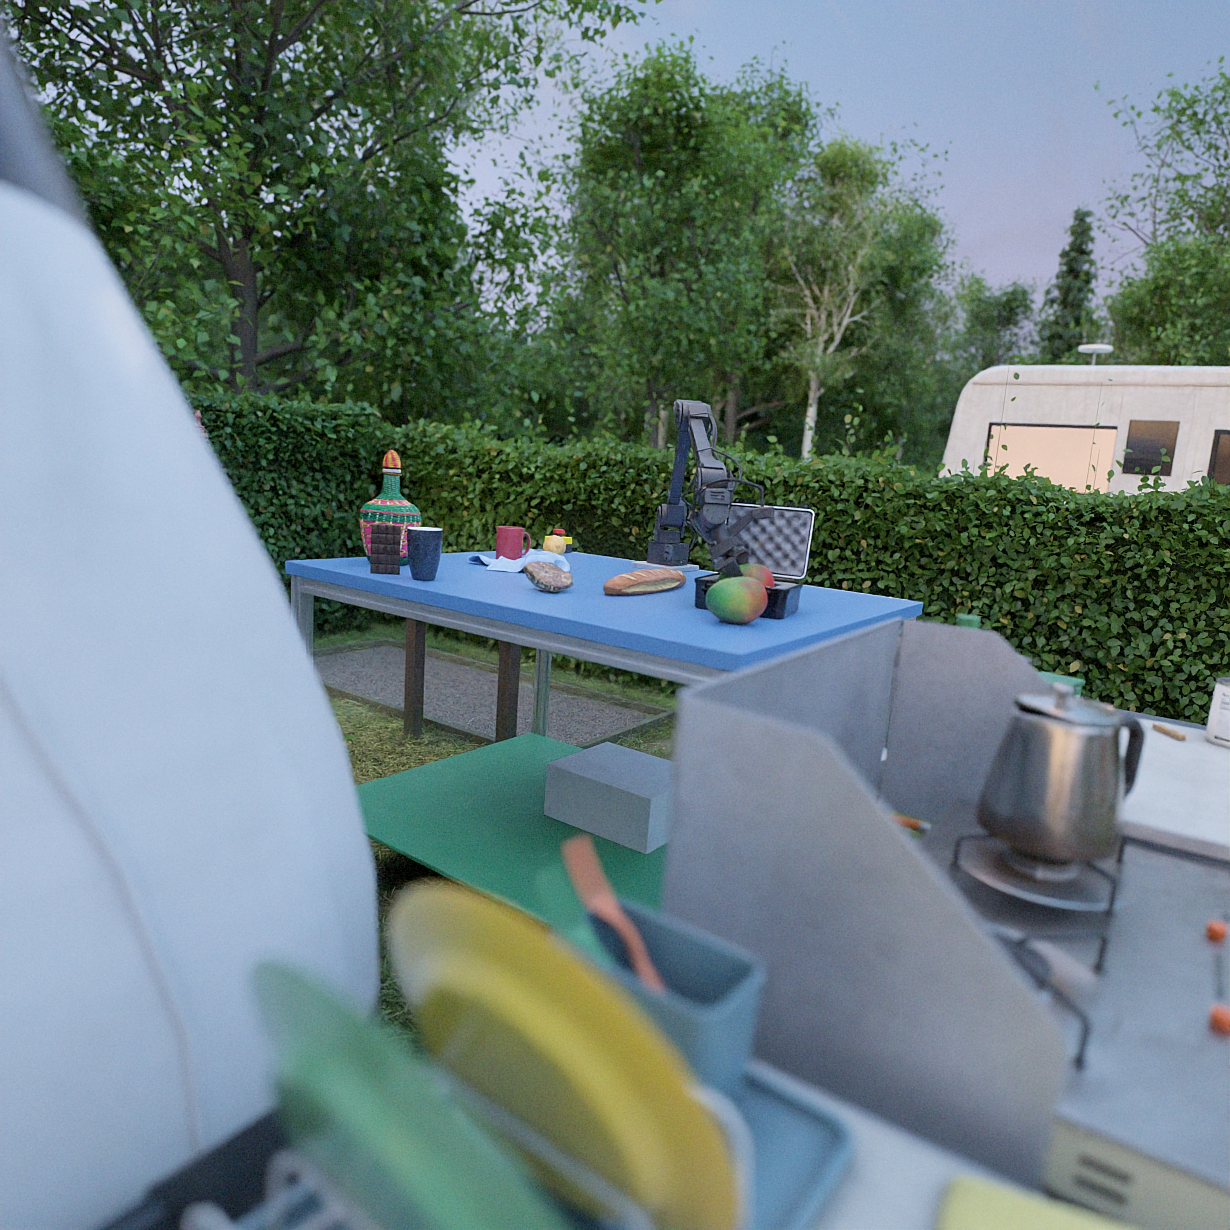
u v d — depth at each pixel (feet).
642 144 48.740
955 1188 1.493
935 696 3.671
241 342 29.181
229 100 24.641
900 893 1.755
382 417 35.499
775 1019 1.996
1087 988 2.228
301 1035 1.022
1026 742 2.819
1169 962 2.385
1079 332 155.760
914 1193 1.520
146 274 18.175
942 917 1.697
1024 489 10.788
